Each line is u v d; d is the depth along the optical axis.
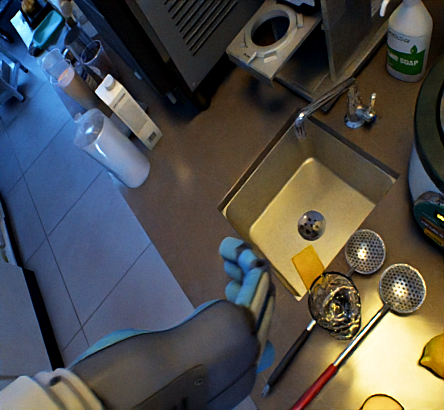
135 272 2.035
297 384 0.621
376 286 0.625
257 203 0.956
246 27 0.754
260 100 0.912
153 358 0.131
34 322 2.062
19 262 2.519
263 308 0.188
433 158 0.468
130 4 0.678
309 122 0.863
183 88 0.866
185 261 0.824
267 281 0.188
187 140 0.975
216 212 0.839
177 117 1.029
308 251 0.865
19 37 4.165
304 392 0.611
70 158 2.758
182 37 0.788
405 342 0.574
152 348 0.133
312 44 0.859
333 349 0.617
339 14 0.667
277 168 0.931
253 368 0.165
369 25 0.755
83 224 2.394
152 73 0.789
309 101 0.842
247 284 0.180
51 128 3.056
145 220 0.930
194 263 0.811
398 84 0.756
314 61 0.836
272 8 0.723
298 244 0.915
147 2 0.695
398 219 0.651
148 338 0.137
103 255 2.200
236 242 0.218
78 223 2.421
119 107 0.883
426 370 0.548
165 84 0.827
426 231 0.555
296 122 0.618
